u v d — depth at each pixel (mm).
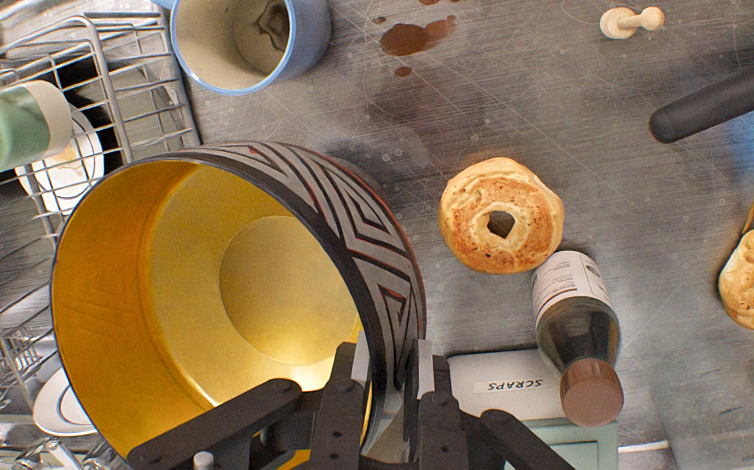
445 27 394
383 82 416
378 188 390
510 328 464
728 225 404
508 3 382
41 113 421
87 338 257
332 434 147
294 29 327
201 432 146
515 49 391
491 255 416
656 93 383
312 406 174
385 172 438
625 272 431
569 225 427
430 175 433
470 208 407
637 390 463
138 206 268
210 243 295
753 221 399
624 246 424
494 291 455
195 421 150
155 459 131
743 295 392
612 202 415
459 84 407
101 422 246
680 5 360
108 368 265
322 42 390
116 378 267
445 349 480
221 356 306
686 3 359
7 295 791
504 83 401
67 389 455
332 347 289
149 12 404
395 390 215
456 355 481
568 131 404
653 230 416
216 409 157
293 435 172
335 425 151
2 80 463
